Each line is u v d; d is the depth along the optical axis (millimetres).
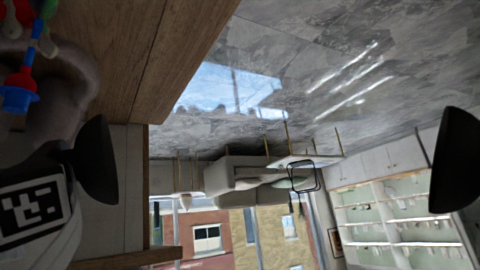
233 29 1374
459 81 2351
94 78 351
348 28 1477
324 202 4818
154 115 613
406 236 3874
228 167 3103
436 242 3515
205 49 411
